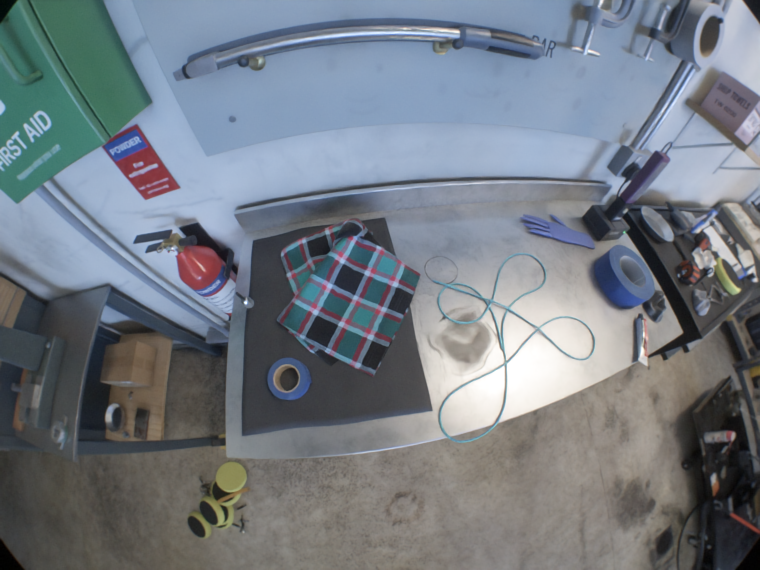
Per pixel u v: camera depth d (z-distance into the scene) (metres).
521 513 0.757
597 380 0.315
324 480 0.886
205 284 0.477
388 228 0.483
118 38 0.131
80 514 0.530
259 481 0.863
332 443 0.292
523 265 0.435
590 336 0.356
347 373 0.340
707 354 1.002
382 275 0.401
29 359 0.304
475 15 0.193
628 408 0.941
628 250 0.396
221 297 0.537
